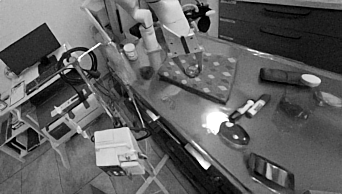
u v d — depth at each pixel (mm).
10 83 1594
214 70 648
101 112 1362
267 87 517
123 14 1844
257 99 506
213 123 518
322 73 465
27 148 1570
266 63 579
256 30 1078
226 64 637
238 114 490
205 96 596
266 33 1005
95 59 511
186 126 552
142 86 794
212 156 451
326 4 703
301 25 840
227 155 436
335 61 787
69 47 1501
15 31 1444
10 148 1516
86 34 1741
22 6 1395
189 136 520
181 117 586
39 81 1233
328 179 319
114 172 500
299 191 326
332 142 355
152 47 947
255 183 368
